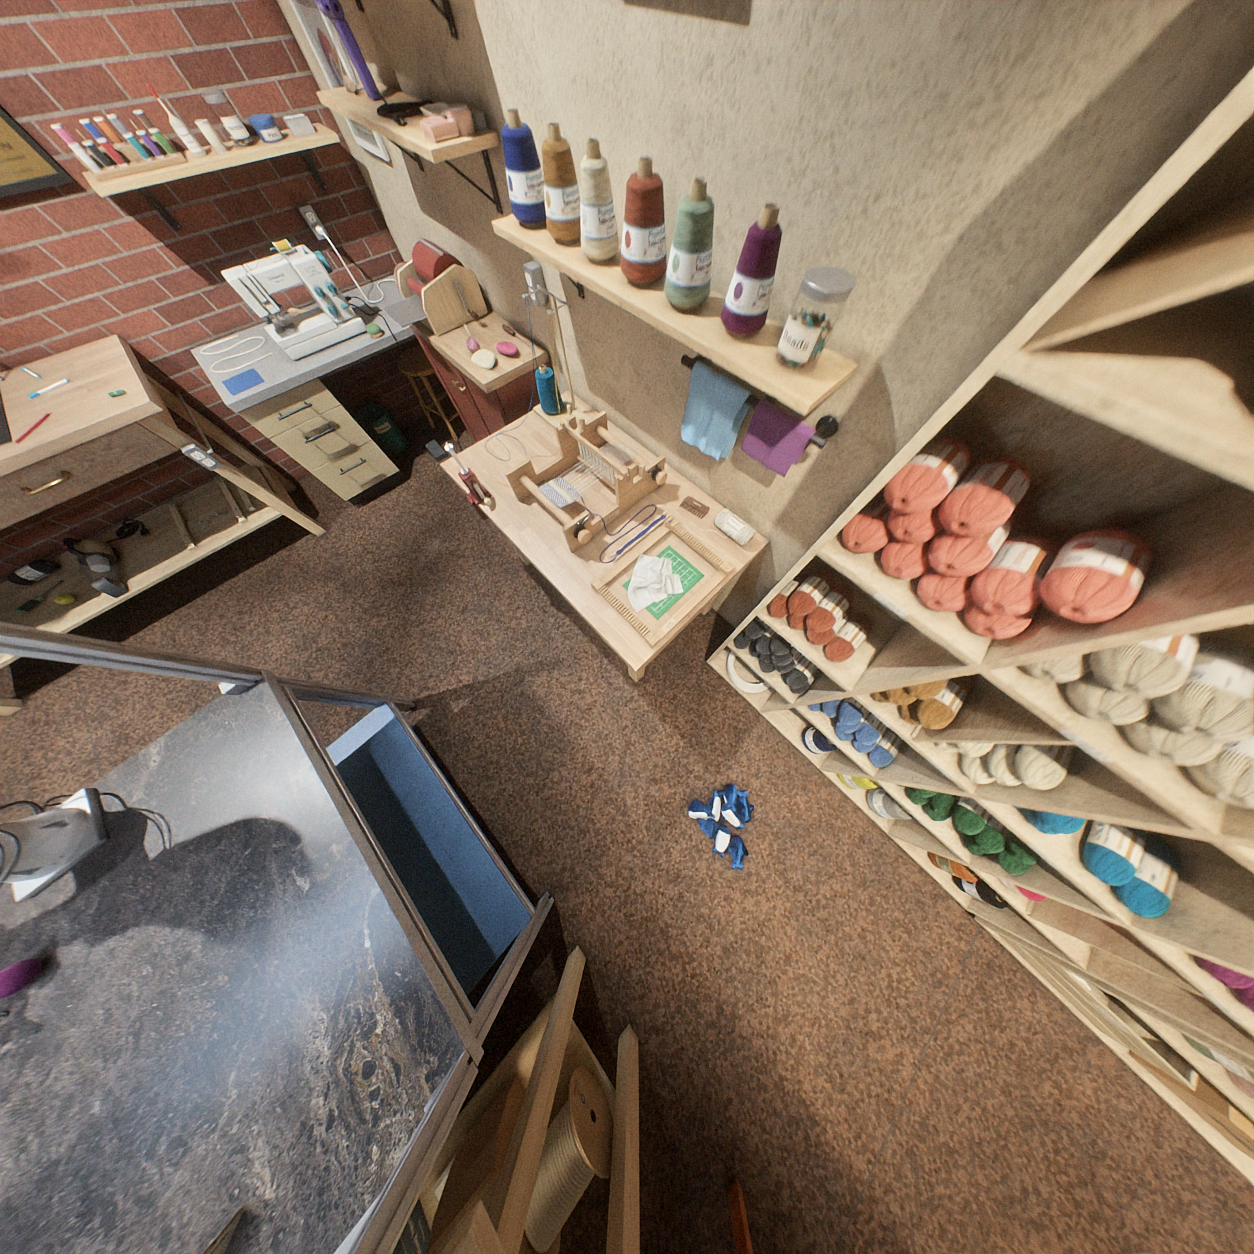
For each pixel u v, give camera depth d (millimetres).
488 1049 1137
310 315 1545
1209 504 418
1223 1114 898
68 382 1280
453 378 1619
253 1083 628
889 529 552
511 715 1591
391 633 1761
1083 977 925
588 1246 974
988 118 386
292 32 1265
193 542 1712
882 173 467
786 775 1488
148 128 1168
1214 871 636
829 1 412
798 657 1141
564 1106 896
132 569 1657
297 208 1521
